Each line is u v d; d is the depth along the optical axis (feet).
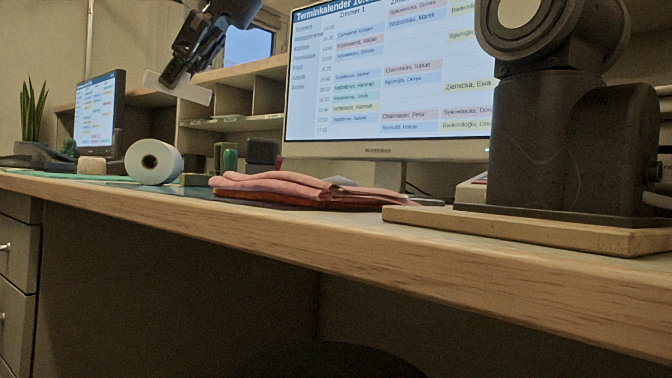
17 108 7.911
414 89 2.546
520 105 0.856
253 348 3.732
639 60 2.587
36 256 2.547
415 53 2.551
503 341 3.055
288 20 12.379
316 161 4.143
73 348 2.712
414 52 2.555
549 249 0.651
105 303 2.830
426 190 3.311
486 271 0.611
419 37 2.538
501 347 3.063
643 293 0.490
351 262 0.780
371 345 3.836
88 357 2.778
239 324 3.610
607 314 0.512
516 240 0.720
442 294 0.655
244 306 3.636
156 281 3.068
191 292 3.271
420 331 3.506
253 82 4.528
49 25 8.198
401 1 2.626
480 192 1.356
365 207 1.401
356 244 0.774
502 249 0.610
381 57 2.705
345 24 2.902
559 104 0.821
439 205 1.710
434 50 2.472
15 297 2.666
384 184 2.803
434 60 2.470
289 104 3.224
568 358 2.778
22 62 7.931
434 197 2.520
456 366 3.286
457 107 2.370
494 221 0.748
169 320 3.157
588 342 0.527
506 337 3.042
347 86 2.872
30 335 2.552
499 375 3.067
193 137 5.275
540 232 0.688
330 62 2.976
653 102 0.788
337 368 2.174
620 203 0.748
